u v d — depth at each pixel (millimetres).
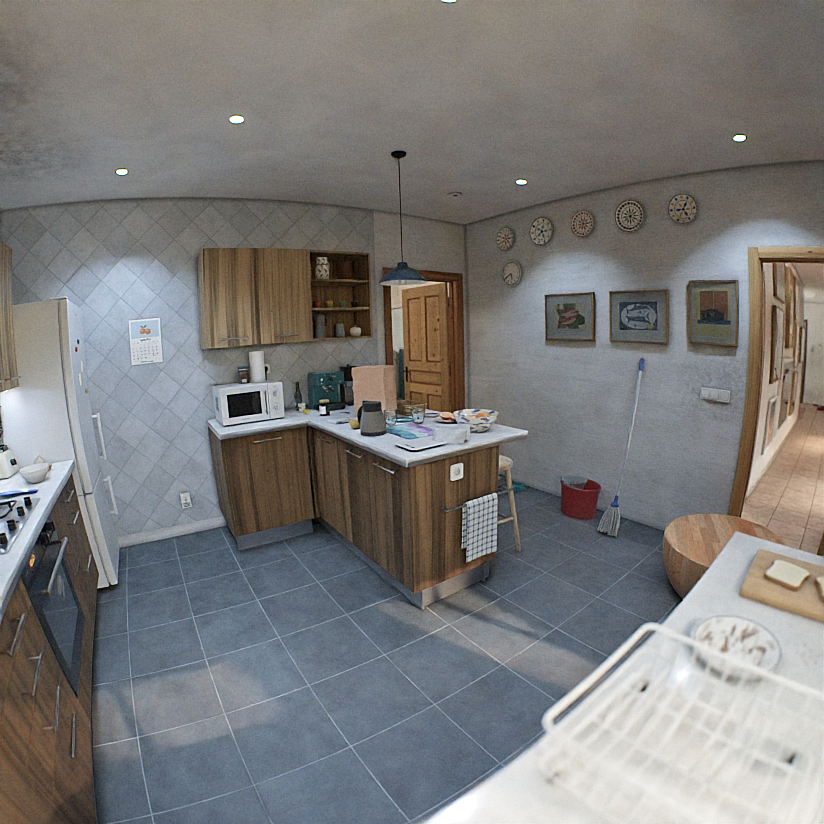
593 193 2917
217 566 2661
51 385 1913
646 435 2928
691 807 307
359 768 1219
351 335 3471
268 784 1118
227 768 1162
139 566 2575
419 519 2073
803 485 3279
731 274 2174
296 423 2902
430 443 2150
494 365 4209
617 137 1915
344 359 3696
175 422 2967
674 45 1003
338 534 3070
